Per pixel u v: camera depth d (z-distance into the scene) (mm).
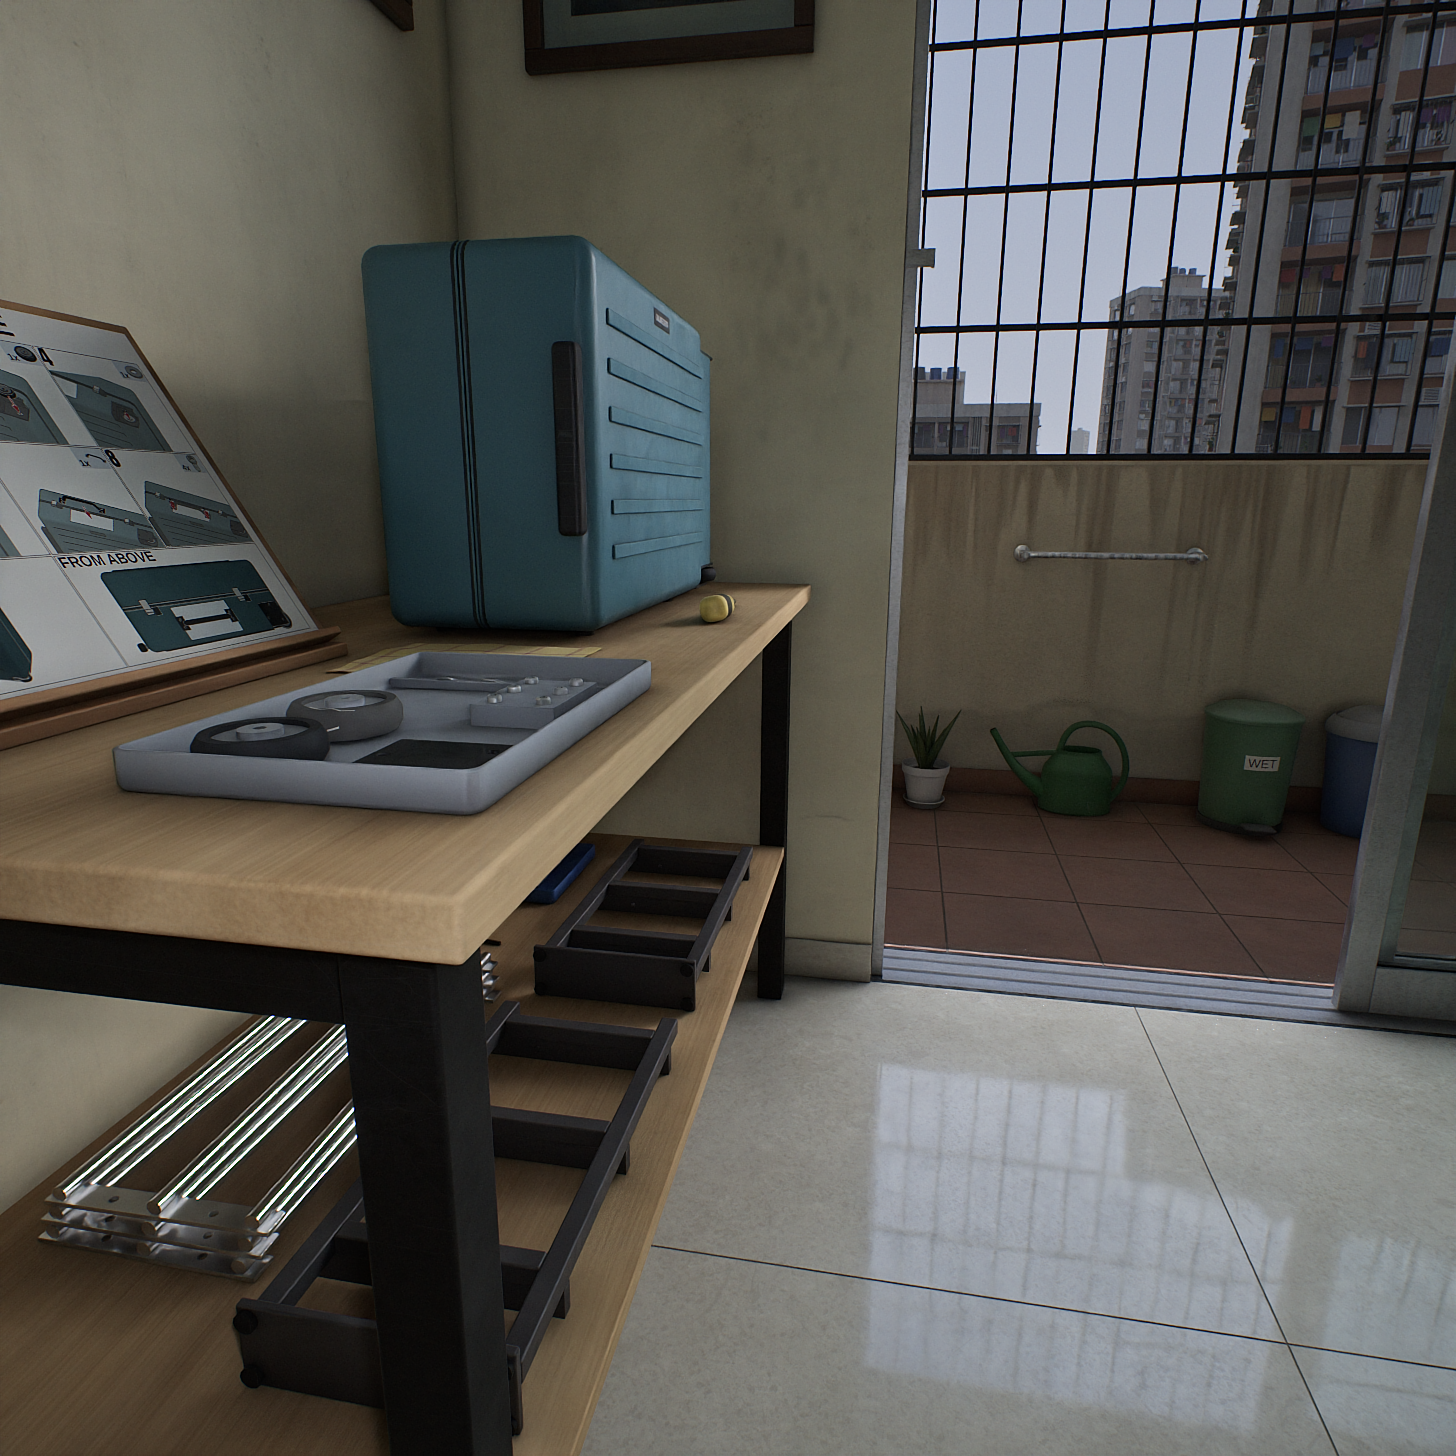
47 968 426
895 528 1575
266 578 799
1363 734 2441
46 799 435
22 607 578
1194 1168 1267
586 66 1454
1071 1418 921
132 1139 807
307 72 1166
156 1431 598
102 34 873
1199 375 2560
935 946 1894
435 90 1472
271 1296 641
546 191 1527
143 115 924
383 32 1324
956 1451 888
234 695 665
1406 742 1517
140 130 921
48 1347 657
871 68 1399
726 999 1119
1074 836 2519
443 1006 382
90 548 648
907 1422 916
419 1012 378
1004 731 2835
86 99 860
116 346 778
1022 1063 1501
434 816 414
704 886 1445
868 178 1434
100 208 881
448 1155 395
